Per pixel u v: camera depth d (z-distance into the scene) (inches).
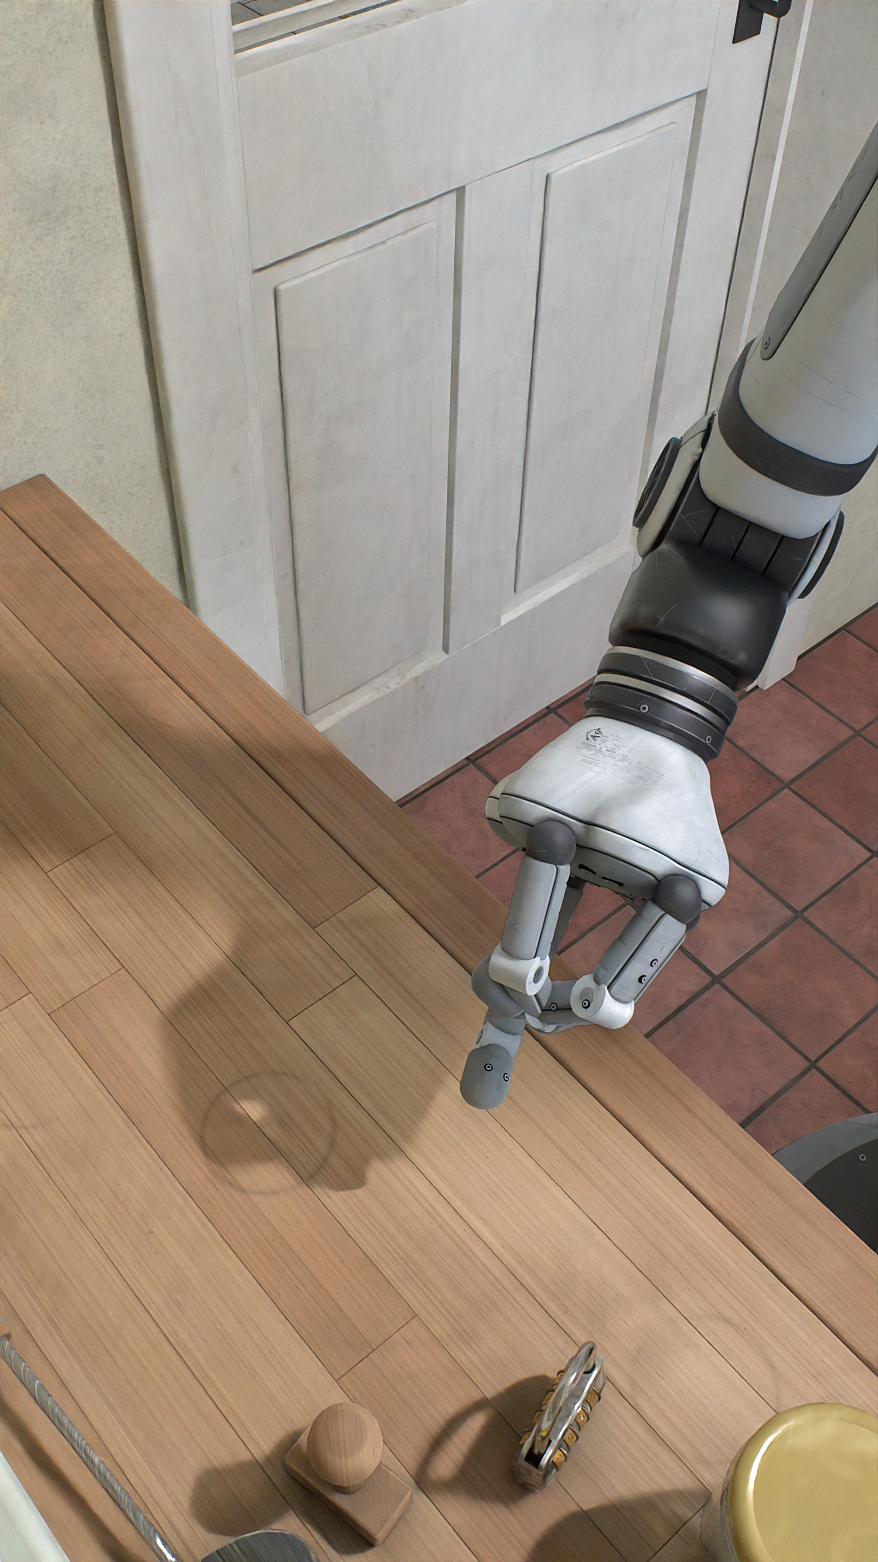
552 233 60.28
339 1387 25.04
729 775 81.23
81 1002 29.89
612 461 73.52
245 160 47.88
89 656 36.32
